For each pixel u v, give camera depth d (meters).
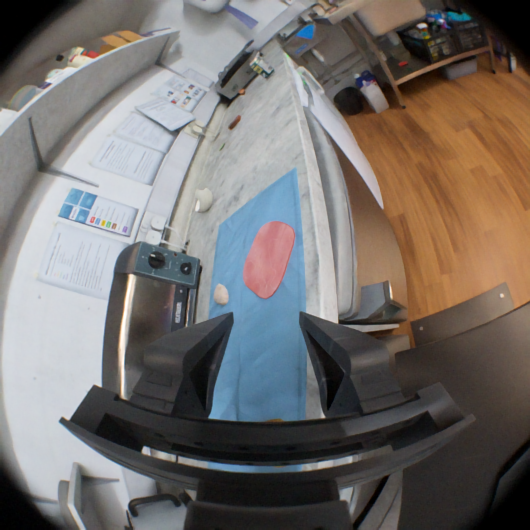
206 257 0.476
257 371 0.239
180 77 0.860
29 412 0.157
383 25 0.399
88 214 0.457
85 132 0.439
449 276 0.652
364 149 1.174
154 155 0.673
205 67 1.067
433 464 0.078
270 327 0.243
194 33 0.727
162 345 0.069
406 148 0.909
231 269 0.357
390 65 0.759
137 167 0.612
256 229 0.326
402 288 0.656
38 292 0.300
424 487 0.068
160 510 0.197
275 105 0.438
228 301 0.338
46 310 0.311
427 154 0.793
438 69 0.590
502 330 0.081
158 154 0.687
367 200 0.472
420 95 0.798
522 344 0.060
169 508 0.216
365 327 0.430
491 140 0.440
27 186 0.274
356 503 0.162
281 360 0.214
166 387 0.057
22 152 0.184
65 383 0.292
